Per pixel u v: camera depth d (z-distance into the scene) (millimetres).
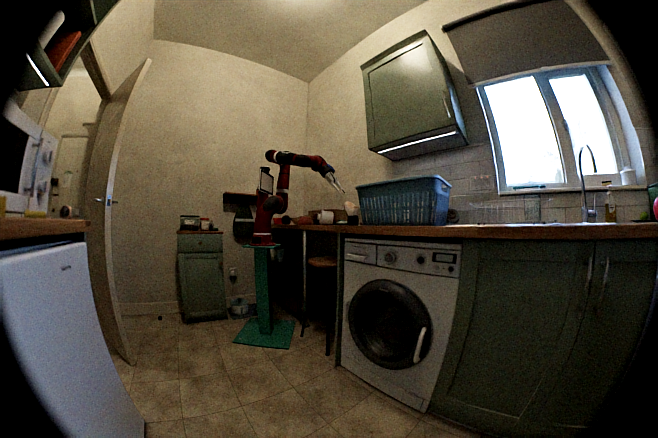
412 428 467
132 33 610
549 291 287
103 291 607
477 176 897
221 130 1741
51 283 123
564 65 302
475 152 902
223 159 1775
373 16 1240
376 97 1137
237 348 1091
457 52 858
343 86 1858
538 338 279
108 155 616
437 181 698
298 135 2365
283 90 2204
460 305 510
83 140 1058
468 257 509
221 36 1366
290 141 2290
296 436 471
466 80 874
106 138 656
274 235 2150
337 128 1930
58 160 809
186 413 447
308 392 759
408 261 713
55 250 155
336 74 1958
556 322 246
